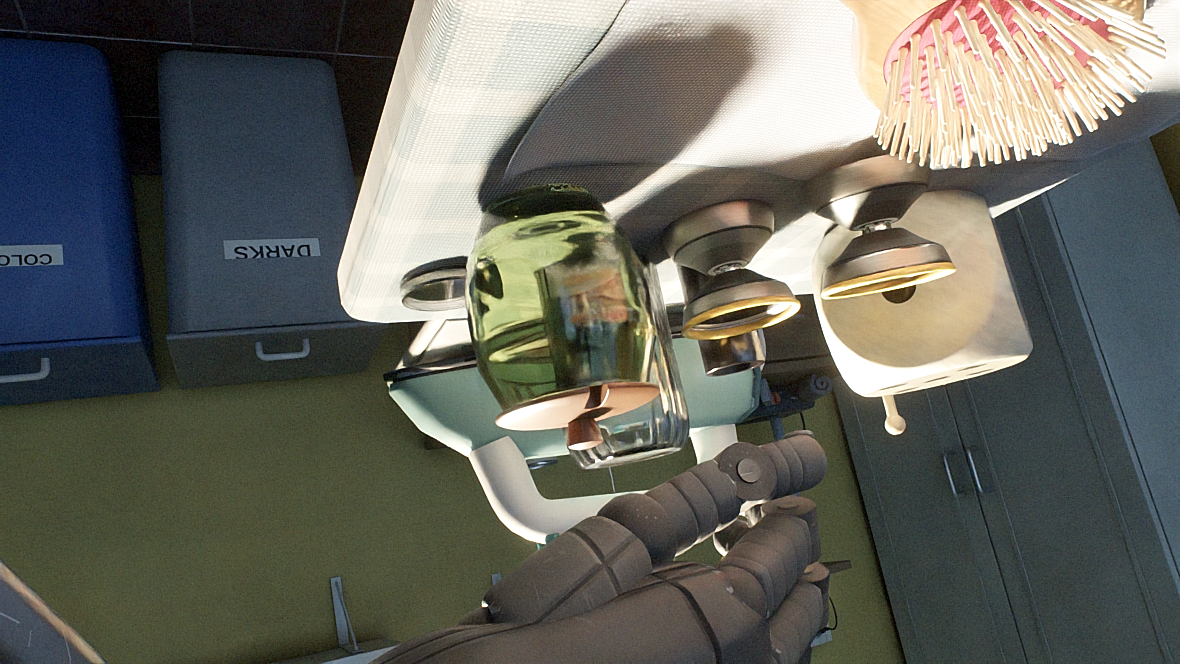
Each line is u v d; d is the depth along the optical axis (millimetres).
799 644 173
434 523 1746
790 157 319
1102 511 1581
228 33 1445
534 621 142
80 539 1485
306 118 1511
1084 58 251
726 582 154
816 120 293
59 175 1311
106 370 1381
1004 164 380
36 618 102
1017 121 266
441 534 1745
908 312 384
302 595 1605
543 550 157
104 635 1459
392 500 1725
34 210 1280
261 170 1445
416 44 225
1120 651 1574
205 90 1452
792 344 1717
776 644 166
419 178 279
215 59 1478
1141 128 359
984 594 1850
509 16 203
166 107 1425
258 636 1554
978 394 1820
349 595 1639
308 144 1496
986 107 254
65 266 1271
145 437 1574
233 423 1644
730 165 317
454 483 1787
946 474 1881
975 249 369
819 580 191
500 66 224
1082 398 1595
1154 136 1859
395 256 344
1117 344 1594
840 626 2075
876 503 2143
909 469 2027
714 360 404
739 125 286
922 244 320
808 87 269
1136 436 1538
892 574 2113
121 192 1364
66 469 1508
